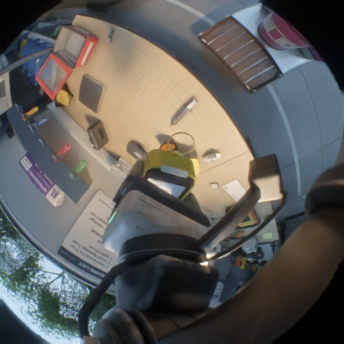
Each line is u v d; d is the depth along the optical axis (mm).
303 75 274
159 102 367
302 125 602
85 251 455
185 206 124
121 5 320
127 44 234
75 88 412
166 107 372
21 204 322
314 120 460
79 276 405
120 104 420
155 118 417
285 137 809
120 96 394
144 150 541
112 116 475
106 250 519
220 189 533
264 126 881
